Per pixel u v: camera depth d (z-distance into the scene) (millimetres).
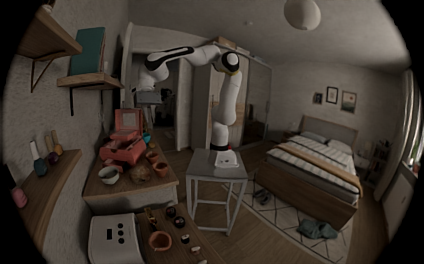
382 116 872
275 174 1447
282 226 931
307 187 1059
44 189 58
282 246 700
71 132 291
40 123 109
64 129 239
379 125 959
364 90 1209
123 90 988
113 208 347
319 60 1966
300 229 800
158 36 1729
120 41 1129
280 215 1086
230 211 1212
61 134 217
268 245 747
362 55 814
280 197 1365
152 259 211
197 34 2055
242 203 1330
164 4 1023
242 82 2400
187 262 228
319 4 532
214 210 1221
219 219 1098
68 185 205
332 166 1045
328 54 1511
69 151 187
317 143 1835
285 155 1429
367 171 1102
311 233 700
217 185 1664
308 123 2545
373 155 1027
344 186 703
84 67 244
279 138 3404
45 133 131
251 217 1115
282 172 1359
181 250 267
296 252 589
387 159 681
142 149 613
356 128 1506
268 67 2721
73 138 304
